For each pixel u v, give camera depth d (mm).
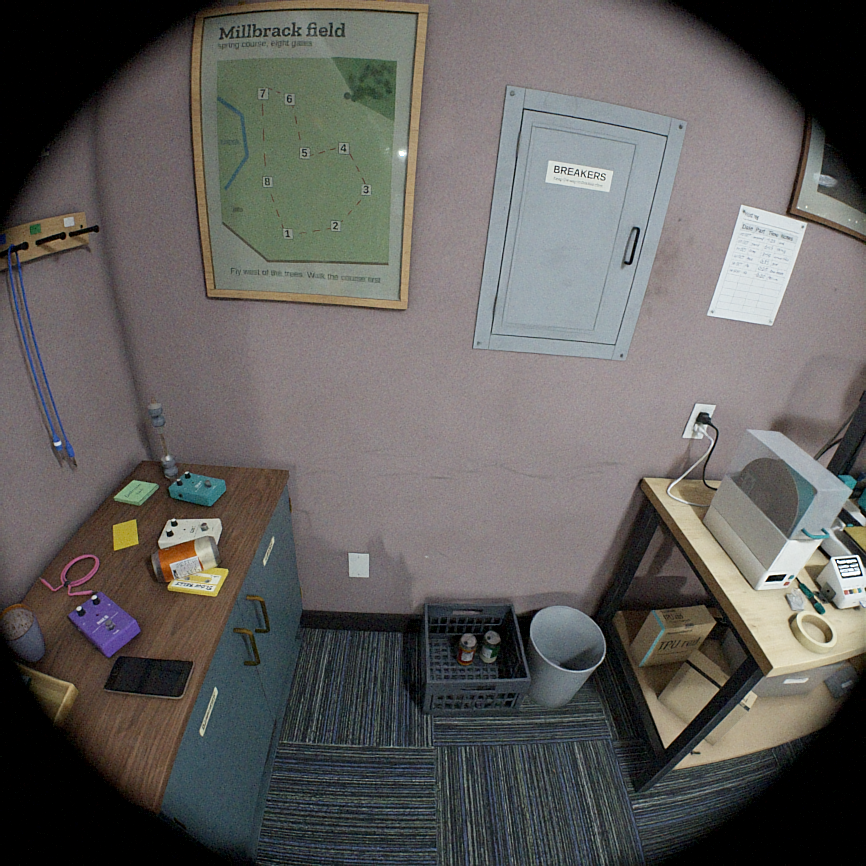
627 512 1382
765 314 1058
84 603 677
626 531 1425
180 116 790
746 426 1234
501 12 728
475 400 1155
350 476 1264
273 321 1025
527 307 1030
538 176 886
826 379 1163
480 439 1218
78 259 825
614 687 1487
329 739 1253
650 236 954
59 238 675
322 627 1598
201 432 1169
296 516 1333
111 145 801
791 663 735
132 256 926
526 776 1205
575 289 1012
